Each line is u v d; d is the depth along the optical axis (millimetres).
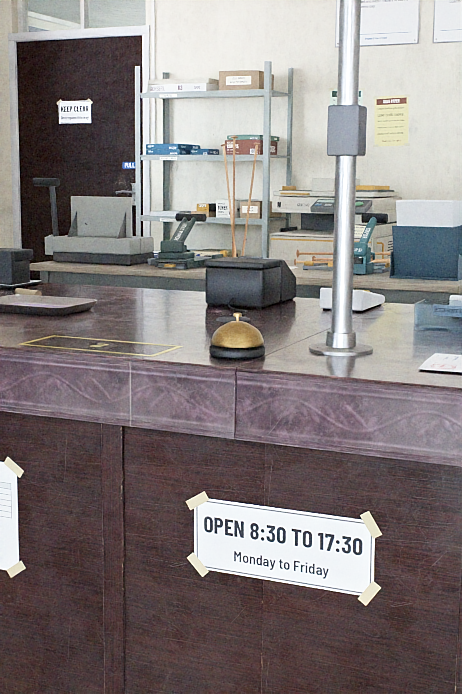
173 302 2164
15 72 7090
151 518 1662
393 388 1337
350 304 1560
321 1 6145
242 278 2068
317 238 5648
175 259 4044
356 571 1528
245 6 6345
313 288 3784
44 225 7191
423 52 5946
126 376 1503
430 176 6038
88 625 1746
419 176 6064
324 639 1567
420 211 3649
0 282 2395
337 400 1373
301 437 1403
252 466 1573
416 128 6029
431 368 1426
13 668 1829
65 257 4277
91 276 4167
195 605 1653
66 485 1721
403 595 1503
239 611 1621
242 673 1636
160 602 1679
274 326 1829
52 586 1765
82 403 1542
